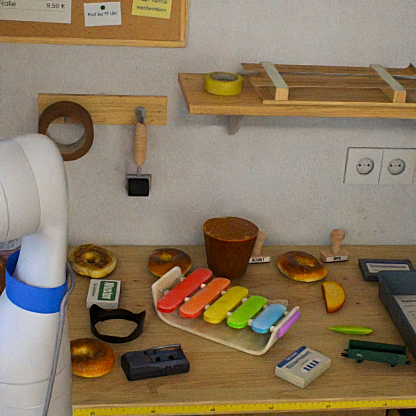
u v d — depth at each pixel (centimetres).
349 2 191.1
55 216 86.4
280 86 178.0
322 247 212.1
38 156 85.0
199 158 201.5
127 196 203.0
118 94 192.8
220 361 169.2
